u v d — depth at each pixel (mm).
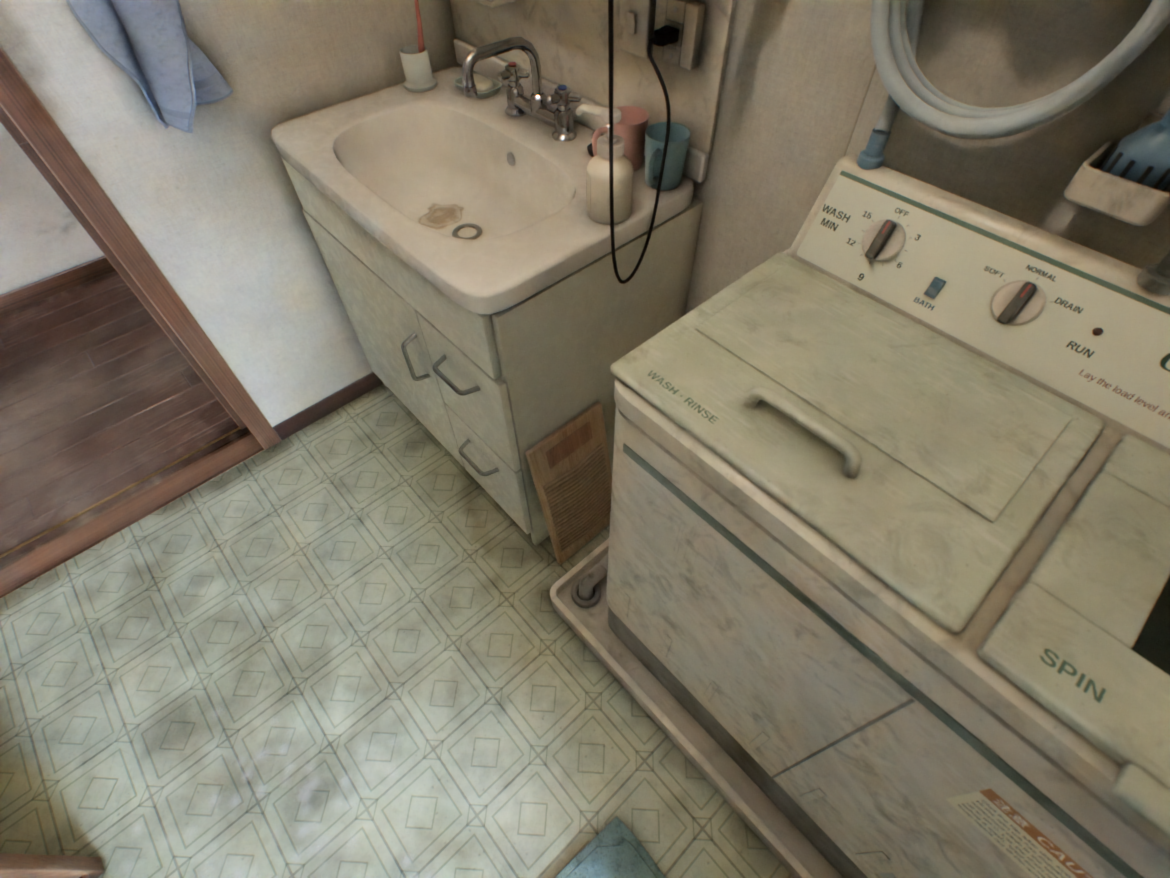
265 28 1071
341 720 1195
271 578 1391
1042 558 486
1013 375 619
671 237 1036
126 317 1988
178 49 923
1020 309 614
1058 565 478
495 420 1068
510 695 1222
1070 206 648
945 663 471
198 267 1234
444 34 1295
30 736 1183
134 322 1972
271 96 1141
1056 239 600
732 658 808
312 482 1560
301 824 1085
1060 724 423
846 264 728
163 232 1152
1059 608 456
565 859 1048
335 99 1222
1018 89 627
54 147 969
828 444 565
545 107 1105
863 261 714
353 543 1446
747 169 935
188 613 1339
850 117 773
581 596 1302
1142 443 554
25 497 1541
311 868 1044
